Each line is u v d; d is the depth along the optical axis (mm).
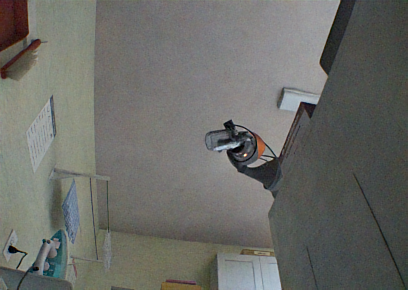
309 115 617
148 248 3053
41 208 1414
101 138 2423
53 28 1233
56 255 969
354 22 456
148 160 2555
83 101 1940
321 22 1854
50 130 1411
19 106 1055
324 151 524
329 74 533
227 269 2674
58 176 1634
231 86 2152
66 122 1656
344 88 477
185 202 2852
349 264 395
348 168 441
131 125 2350
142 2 1800
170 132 2388
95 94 2187
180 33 1925
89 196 2495
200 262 3032
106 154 2520
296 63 2036
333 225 458
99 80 2121
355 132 434
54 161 1540
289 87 2148
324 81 2110
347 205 426
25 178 1193
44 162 1396
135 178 2677
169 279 2584
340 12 518
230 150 1203
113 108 2259
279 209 691
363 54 427
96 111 2274
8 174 1033
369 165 390
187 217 2980
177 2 1803
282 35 1920
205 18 1865
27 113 1135
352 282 379
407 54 328
